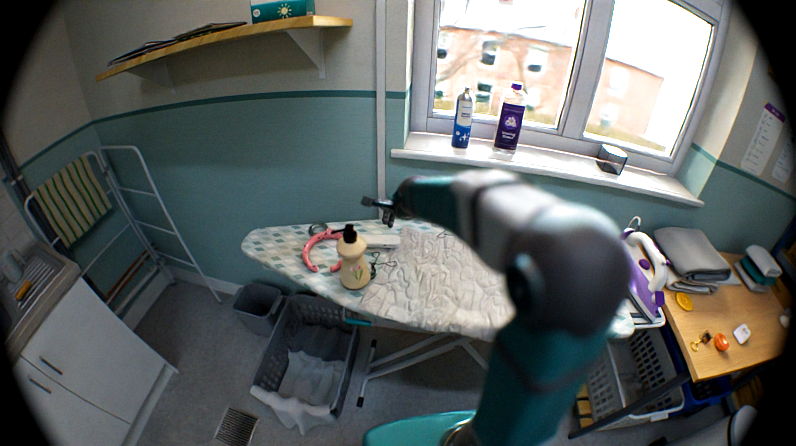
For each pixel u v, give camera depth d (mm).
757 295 569
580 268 139
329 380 1257
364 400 1193
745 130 492
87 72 754
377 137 824
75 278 616
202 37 458
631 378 1045
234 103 824
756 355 390
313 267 677
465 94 754
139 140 980
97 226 1077
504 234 201
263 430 1027
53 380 457
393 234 806
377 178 936
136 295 1379
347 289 646
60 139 766
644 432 894
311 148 900
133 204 1295
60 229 778
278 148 918
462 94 758
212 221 1234
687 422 843
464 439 320
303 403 933
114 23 615
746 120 471
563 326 148
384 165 882
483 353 1392
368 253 743
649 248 595
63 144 790
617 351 1138
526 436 205
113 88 810
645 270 608
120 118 911
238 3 606
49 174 736
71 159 857
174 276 1708
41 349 438
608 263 134
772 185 539
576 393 197
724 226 740
